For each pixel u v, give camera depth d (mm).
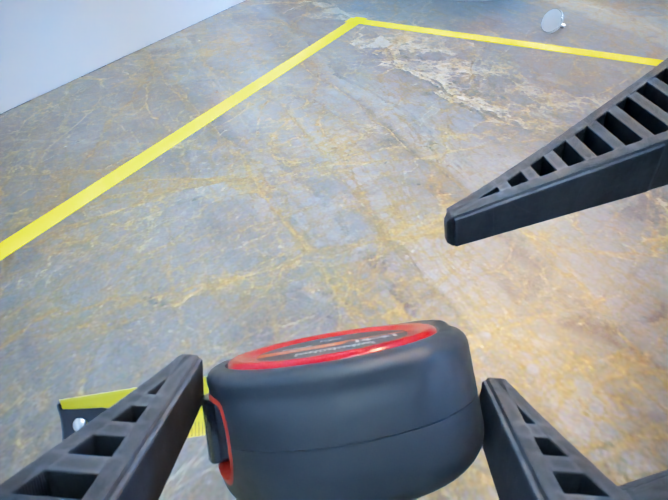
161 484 84
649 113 135
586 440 232
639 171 132
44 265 346
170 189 408
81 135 487
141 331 296
